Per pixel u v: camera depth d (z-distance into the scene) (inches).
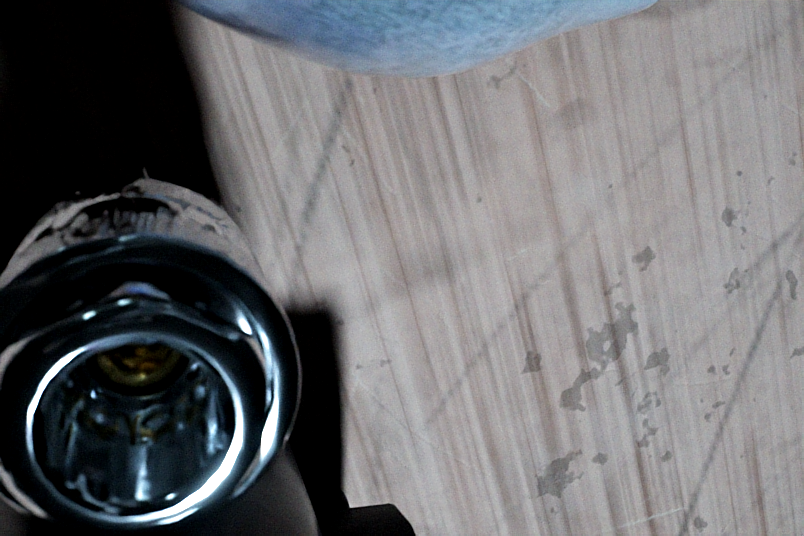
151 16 4.33
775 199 5.83
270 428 2.72
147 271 2.62
